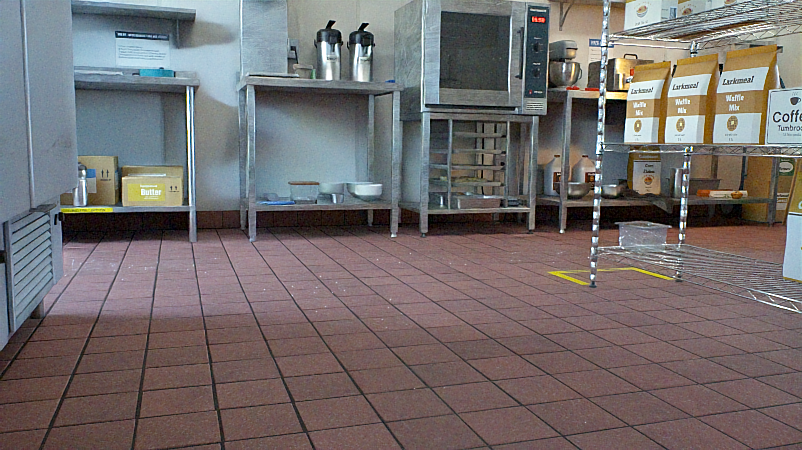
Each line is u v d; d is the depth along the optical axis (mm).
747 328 2114
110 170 3637
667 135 2392
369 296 2467
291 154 4367
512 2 3959
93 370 1638
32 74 1488
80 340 1877
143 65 4022
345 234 4103
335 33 4109
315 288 2592
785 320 2218
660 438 1306
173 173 3871
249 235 3740
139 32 3994
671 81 2463
